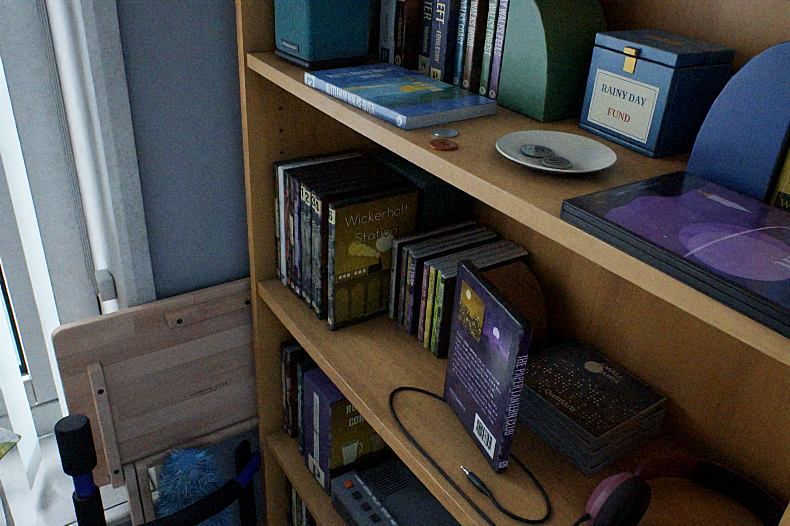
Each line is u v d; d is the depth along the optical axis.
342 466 1.082
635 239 0.437
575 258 0.863
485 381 0.722
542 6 0.658
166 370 1.148
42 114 1.130
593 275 0.844
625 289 0.808
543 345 0.888
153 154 1.008
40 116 1.129
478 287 0.708
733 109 0.519
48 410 1.368
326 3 0.786
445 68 0.774
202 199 1.084
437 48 0.773
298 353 1.126
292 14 0.805
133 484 1.183
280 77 0.813
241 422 1.281
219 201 1.102
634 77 0.610
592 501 0.642
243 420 1.296
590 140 0.612
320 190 0.899
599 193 0.496
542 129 0.670
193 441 1.231
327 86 0.731
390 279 0.969
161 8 0.927
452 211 0.981
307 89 0.759
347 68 0.789
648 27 0.703
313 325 0.961
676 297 0.423
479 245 0.950
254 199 0.989
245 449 1.230
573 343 0.867
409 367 0.889
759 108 0.503
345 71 0.776
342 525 1.049
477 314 0.718
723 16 0.636
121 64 0.914
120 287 1.100
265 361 1.134
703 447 0.768
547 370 0.814
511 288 0.855
